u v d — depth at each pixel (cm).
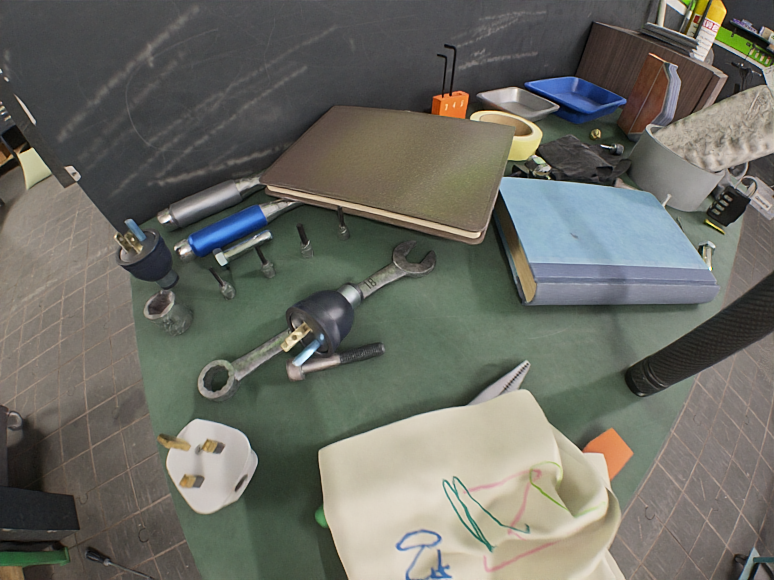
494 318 22.1
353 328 21.8
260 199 31.4
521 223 24.3
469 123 29.0
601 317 22.0
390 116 31.5
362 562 12.4
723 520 64.0
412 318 22.2
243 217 26.2
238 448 15.0
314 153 29.1
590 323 21.7
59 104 17.5
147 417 94.2
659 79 33.6
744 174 180.1
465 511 13.7
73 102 18.2
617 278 20.6
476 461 14.4
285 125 33.5
